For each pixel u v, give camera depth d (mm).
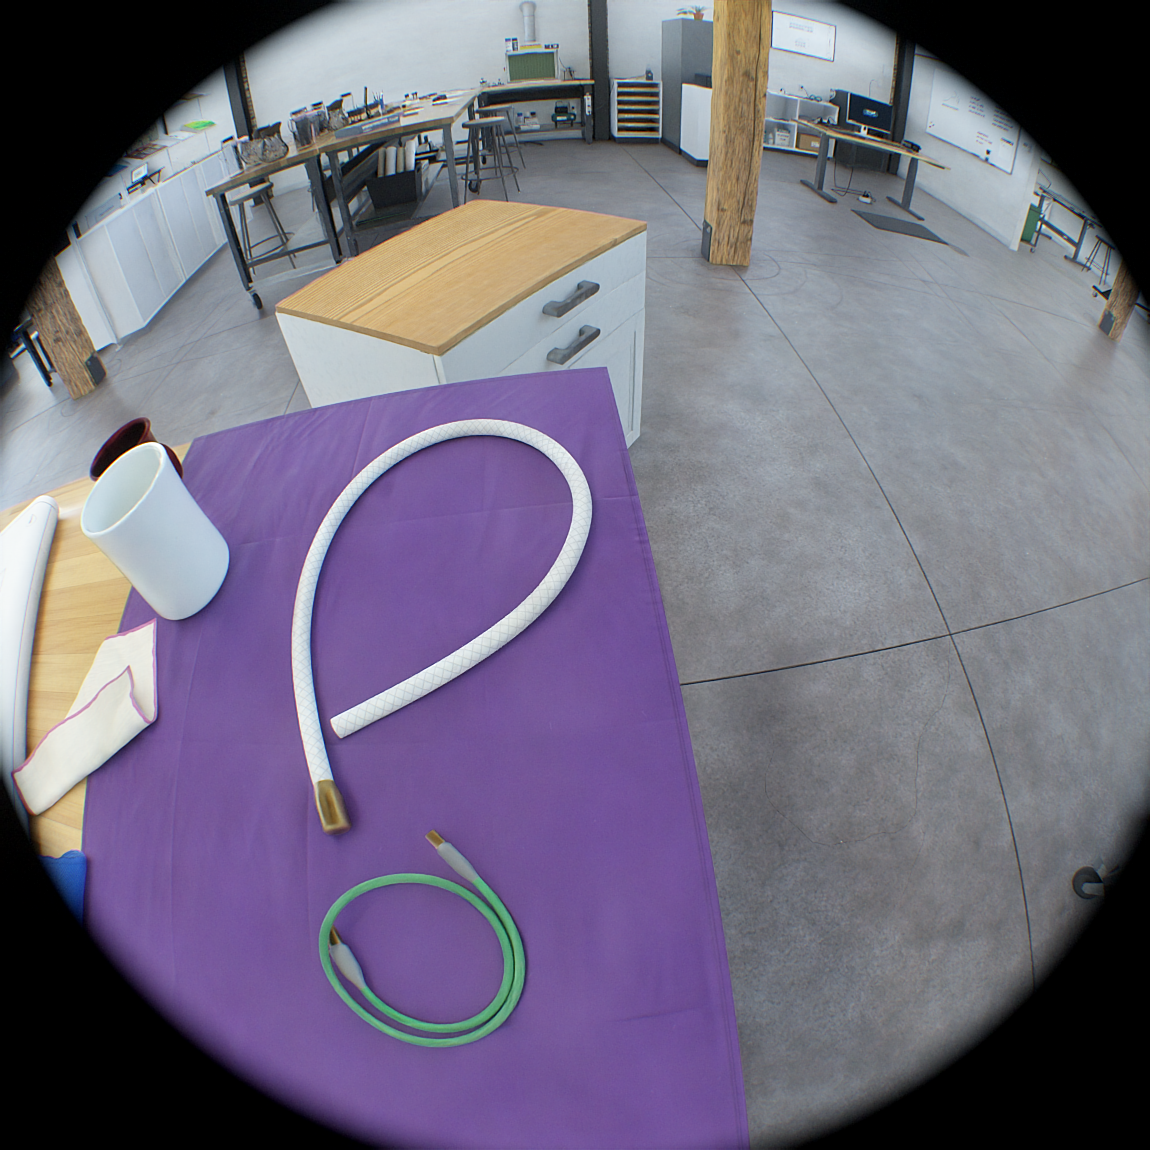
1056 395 2210
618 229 1225
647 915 257
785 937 978
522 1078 196
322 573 394
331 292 1103
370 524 421
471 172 3600
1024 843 1001
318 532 401
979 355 2361
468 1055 204
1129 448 1990
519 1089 192
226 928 235
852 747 1238
